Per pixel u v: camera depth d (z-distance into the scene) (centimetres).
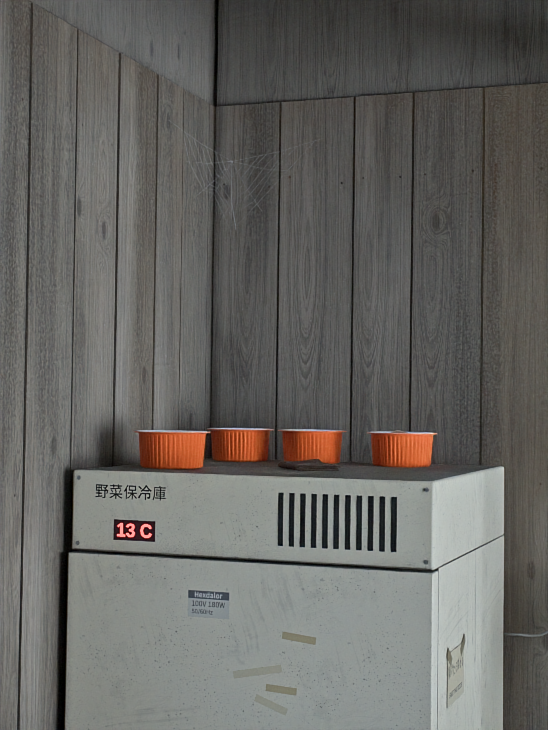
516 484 303.8
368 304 317.5
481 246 308.6
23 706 246.3
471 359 308.0
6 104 240.4
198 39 326.3
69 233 262.5
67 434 261.9
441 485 239.1
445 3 314.4
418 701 232.6
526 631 302.0
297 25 327.3
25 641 246.9
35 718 250.6
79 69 266.4
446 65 313.8
